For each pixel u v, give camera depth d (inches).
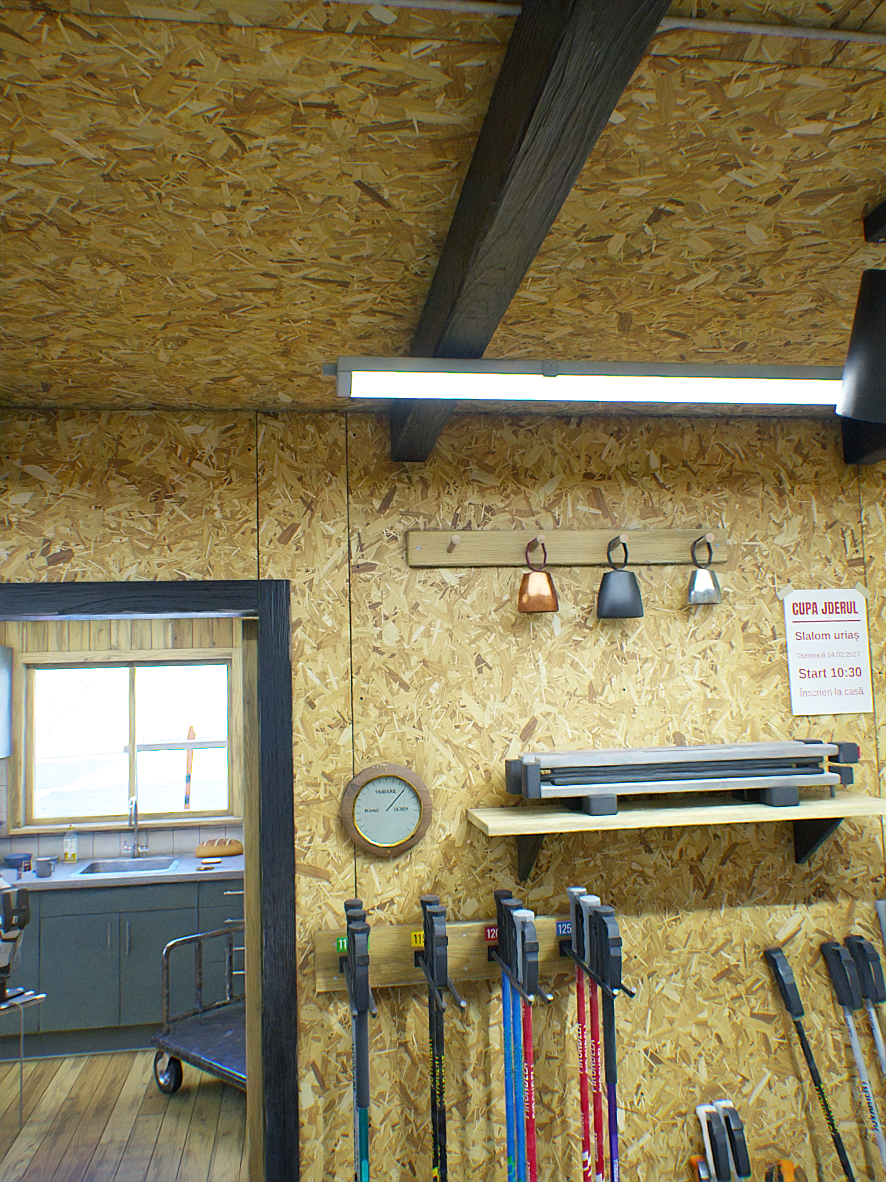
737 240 55.38
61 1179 145.78
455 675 84.79
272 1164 78.57
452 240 51.49
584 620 86.99
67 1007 192.98
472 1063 81.97
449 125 43.34
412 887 82.57
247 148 44.63
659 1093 84.08
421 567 85.23
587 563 86.74
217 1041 169.49
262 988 86.00
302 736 82.33
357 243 54.27
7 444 80.93
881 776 89.84
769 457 91.12
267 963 79.94
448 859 83.24
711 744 87.69
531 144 36.70
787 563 90.41
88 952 194.50
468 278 48.31
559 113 34.80
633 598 83.93
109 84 39.73
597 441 88.73
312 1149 79.40
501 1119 81.90
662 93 41.50
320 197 49.18
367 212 50.85
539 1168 81.99
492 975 81.56
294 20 36.34
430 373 59.04
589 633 86.95
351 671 83.99
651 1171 83.37
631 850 85.69
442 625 85.03
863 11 36.84
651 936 85.25
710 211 51.91
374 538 84.84
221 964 198.05
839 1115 86.29
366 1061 70.00
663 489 89.26
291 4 35.50
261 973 86.06
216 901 199.04
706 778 79.88
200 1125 162.31
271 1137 78.75
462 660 85.01
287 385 78.26
